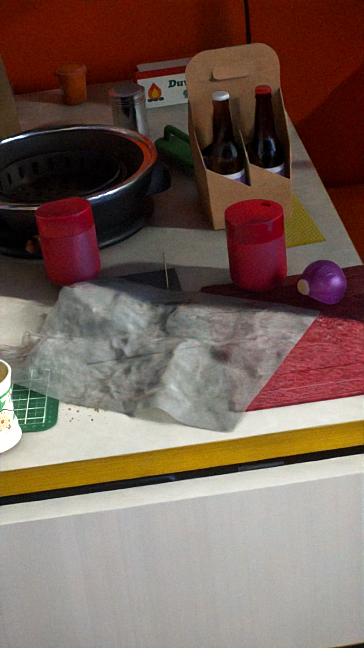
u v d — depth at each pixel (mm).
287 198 2466
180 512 1915
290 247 2395
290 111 3277
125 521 1912
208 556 1955
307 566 1984
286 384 2026
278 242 2223
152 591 1973
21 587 1945
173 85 2986
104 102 3054
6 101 2726
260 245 2209
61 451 1941
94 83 3192
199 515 1921
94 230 2322
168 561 1952
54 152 2634
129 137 2602
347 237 2408
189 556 1952
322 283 2182
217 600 1994
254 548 1958
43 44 3135
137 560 1945
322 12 3173
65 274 2311
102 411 2018
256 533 1946
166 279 2291
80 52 3154
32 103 3091
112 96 2813
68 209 2301
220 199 2444
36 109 3057
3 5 3082
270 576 1985
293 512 1937
